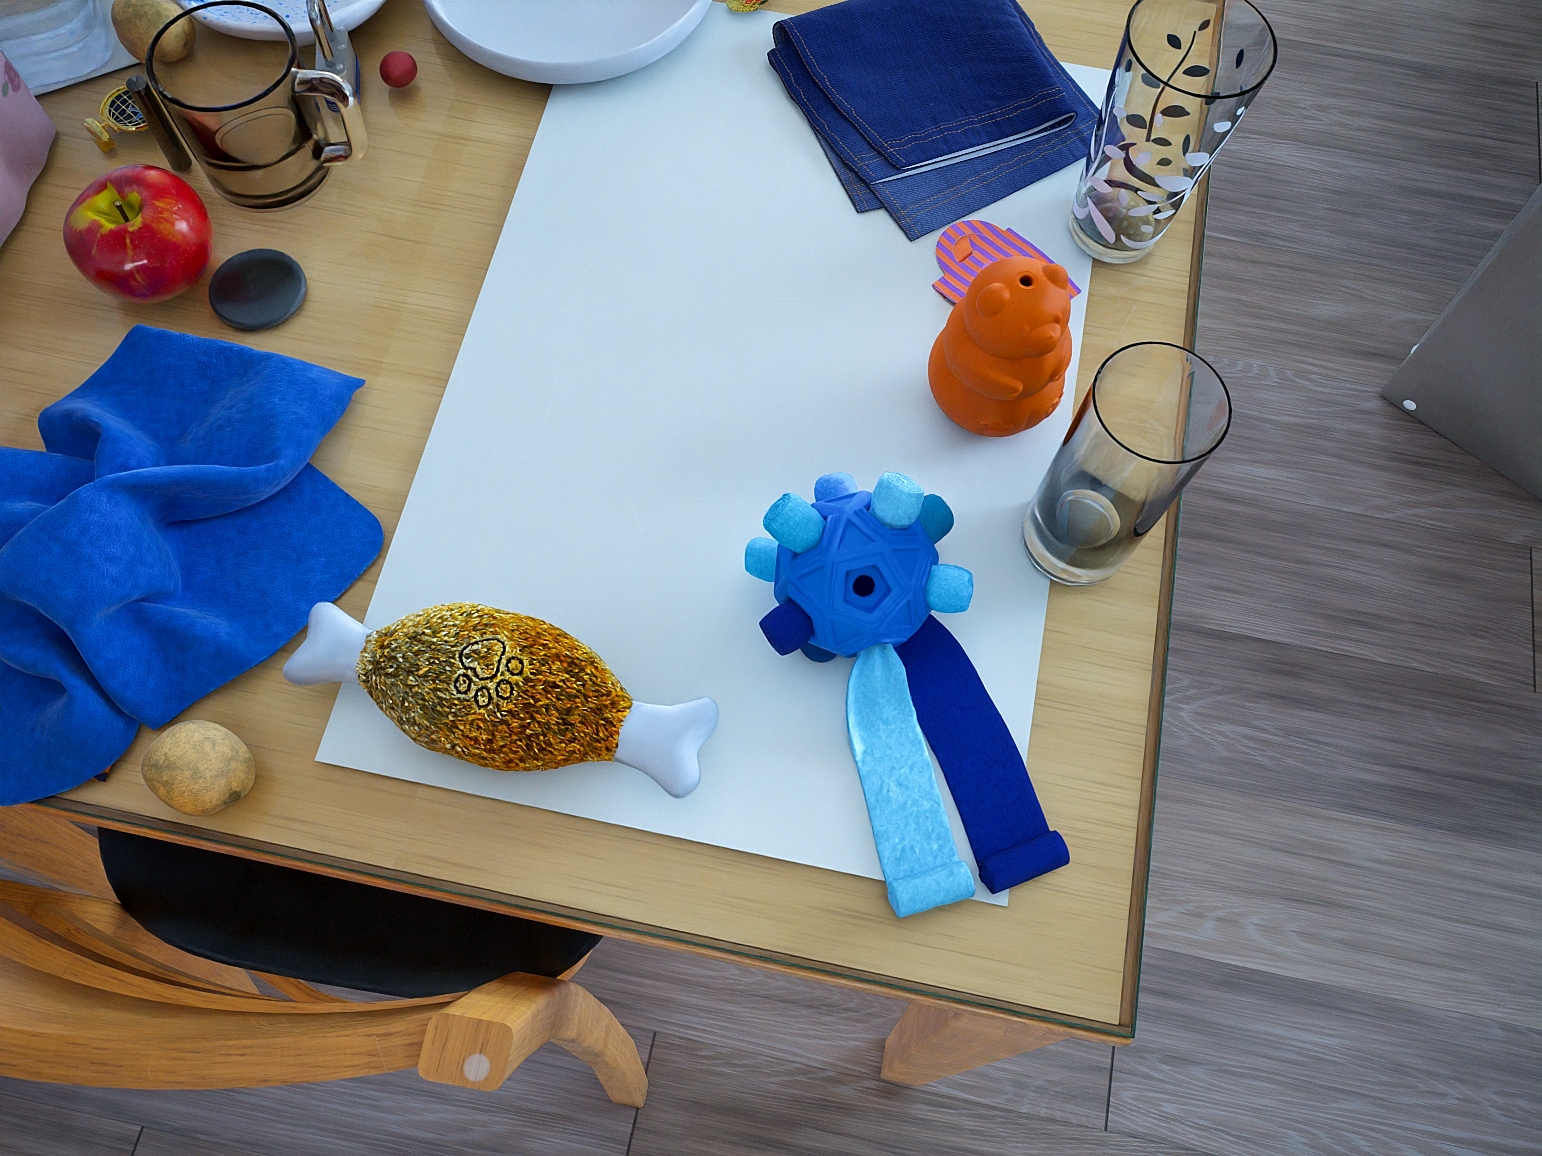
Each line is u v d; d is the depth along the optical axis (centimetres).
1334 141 180.7
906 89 85.4
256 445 72.5
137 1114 128.6
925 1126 129.9
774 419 76.5
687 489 74.6
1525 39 189.0
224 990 80.9
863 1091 131.1
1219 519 157.3
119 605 67.1
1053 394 72.8
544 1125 129.1
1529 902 140.2
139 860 93.3
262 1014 65.5
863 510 64.8
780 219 82.2
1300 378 165.4
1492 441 157.7
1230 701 148.2
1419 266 172.7
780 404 76.9
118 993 66.6
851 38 86.3
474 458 75.0
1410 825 143.1
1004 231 82.0
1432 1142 130.5
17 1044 52.7
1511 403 151.8
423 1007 64.0
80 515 65.1
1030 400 72.1
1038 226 82.5
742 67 87.0
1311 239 174.0
